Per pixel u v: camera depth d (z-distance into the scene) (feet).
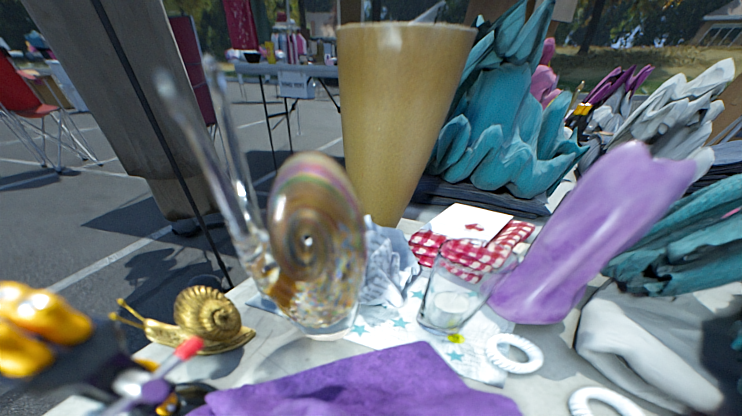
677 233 0.698
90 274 4.456
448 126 1.005
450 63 0.610
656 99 0.934
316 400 0.426
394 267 0.718
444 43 0.572
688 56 38.993
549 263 0.570
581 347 0.603
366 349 0.644
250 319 0.711
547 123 1.108
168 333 0.551
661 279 0.661
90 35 1.942
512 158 1.046
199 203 4.009
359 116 0.709
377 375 0.573
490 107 1.084
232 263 4.779
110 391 0.256
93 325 0.246
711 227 0.635
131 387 0.254
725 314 0.695
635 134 0.983
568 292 0.603
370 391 0.542
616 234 0.476
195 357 0.617
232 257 4.925
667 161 0.446
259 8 8.715
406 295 0.793
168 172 2.780
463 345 0.654
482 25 0.976
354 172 0.857
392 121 0.690
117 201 6.737
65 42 1.889
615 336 0.556
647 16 77.742
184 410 0.440
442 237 0.798
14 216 6.000
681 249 0.616
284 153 10.586
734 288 0.770
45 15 1.779
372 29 0.562
